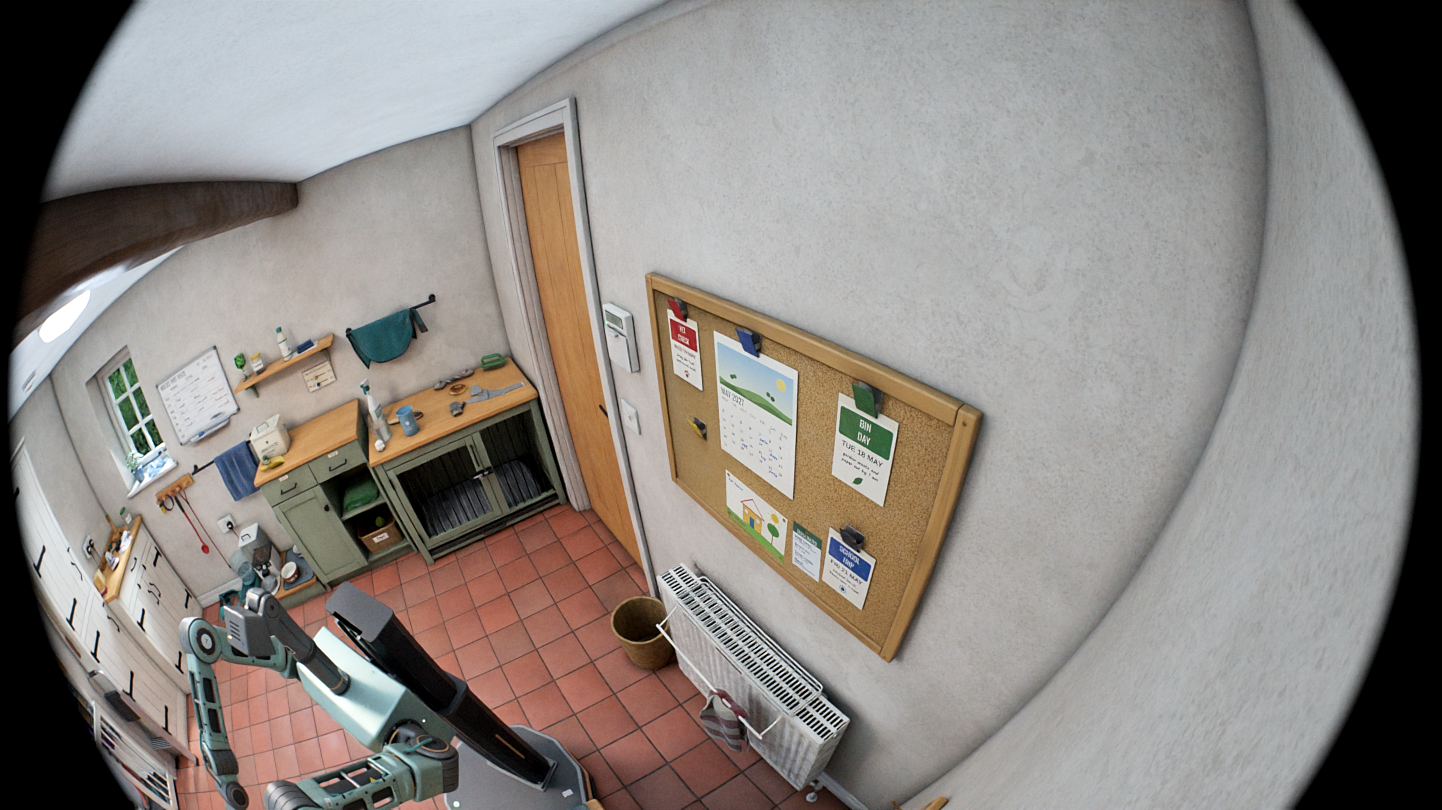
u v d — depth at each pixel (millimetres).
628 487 1662
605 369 1424
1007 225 402
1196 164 201
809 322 703
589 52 895
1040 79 295
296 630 547
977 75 347
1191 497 262
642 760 1488
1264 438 125
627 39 767
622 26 761
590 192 1140
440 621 2027
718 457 1052
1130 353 332
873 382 615
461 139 2100
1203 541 181
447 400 2406
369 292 2123
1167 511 323
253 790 776
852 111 491
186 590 1500
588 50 895
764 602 1176
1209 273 230
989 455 520
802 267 672
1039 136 328
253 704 1240
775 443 854
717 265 833
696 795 1356
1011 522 516
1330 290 51
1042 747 269
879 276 569
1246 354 197
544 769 1189
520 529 2621
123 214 206
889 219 522
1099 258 330
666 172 847
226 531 1770
